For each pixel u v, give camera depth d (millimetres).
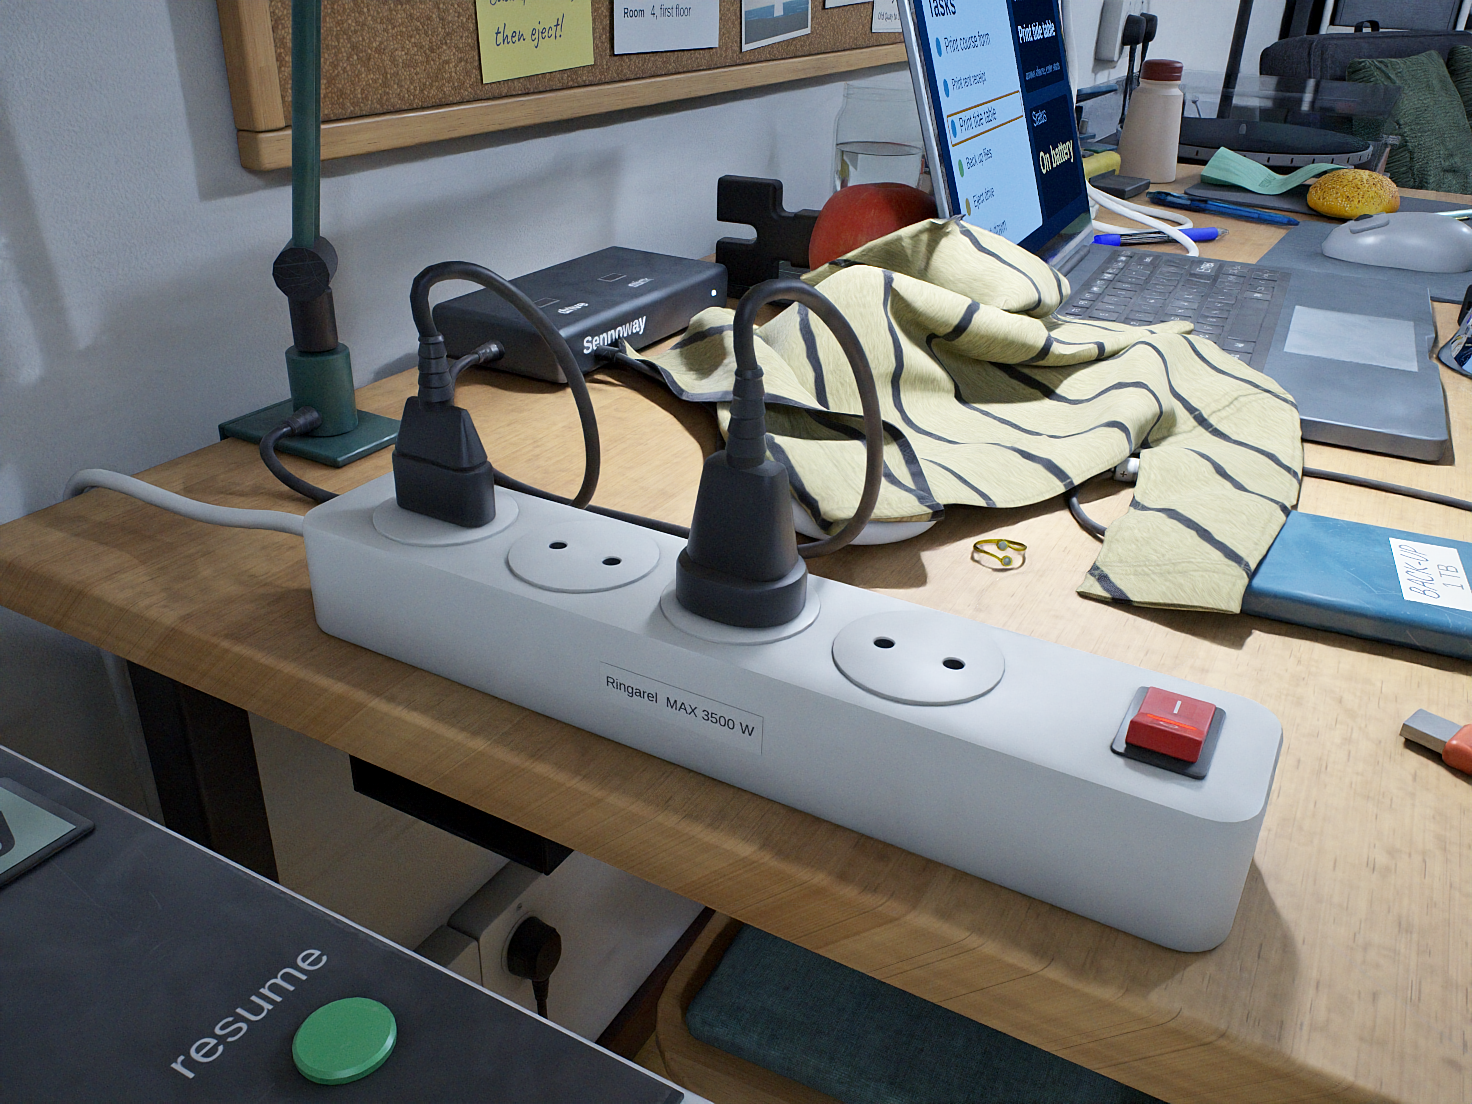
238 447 511
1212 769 269
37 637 494
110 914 229
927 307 559
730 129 885
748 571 310
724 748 314
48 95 443
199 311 523
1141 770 268
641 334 630
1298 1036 252
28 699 497
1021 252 613
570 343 576
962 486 467
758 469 304
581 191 744
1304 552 426
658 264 688
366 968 219
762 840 301
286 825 652
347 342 604
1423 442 537
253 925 228
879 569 432
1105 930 277
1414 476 528
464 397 575
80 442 489
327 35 532
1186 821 257
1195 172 1240
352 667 364
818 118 1008
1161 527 443
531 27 647
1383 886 293
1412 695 370
